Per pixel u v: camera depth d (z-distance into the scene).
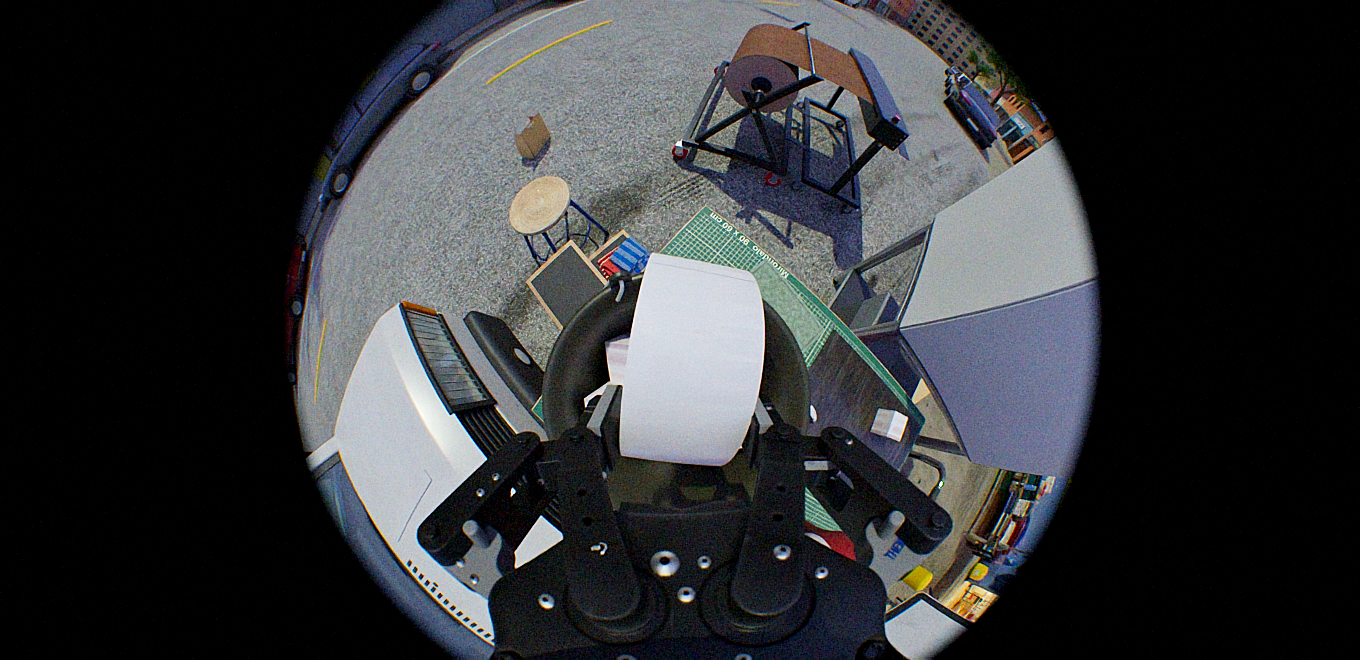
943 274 0.491
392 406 0.296
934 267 0.549
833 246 1.518
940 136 2.193
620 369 0.347
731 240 0.574
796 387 0.306
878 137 0.850
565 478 0.054
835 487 0.074
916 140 1.968
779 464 0.061
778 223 1.496
